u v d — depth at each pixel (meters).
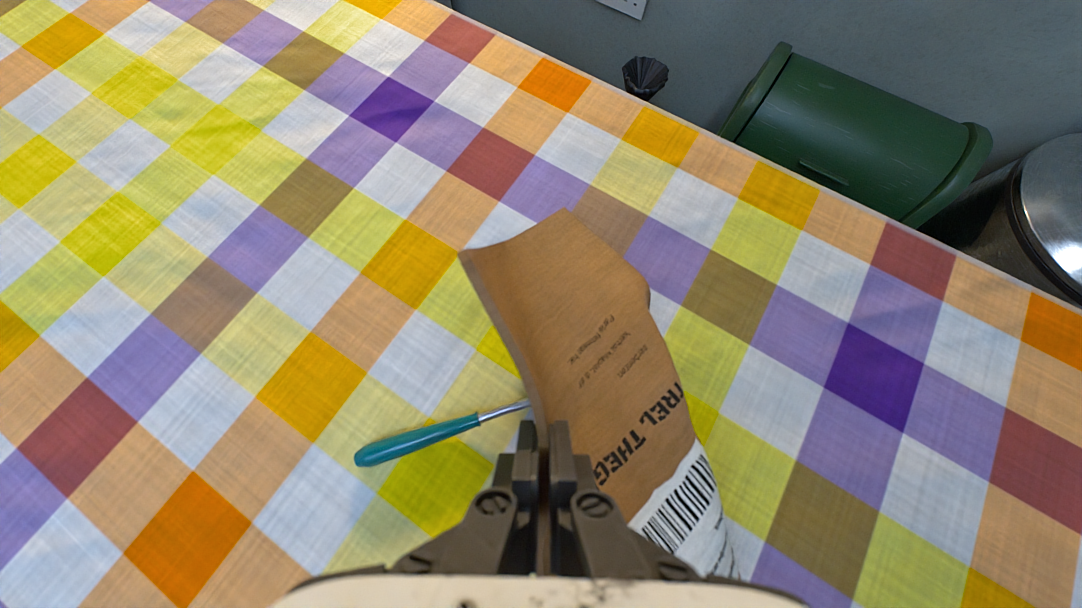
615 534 0.083
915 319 0.221
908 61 0.590
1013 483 0.193
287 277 0.230
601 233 0.240
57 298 0.226
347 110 0.272
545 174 0.254
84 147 0.262
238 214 0.245
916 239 0.238
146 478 0.194
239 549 0.184
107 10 0.306
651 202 0.247
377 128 0.267
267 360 0.214
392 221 0.243
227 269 0.232
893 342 0.217
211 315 0.223
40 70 0.285
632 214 0.244
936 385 0.209
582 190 0.250
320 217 0.244
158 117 0.270
